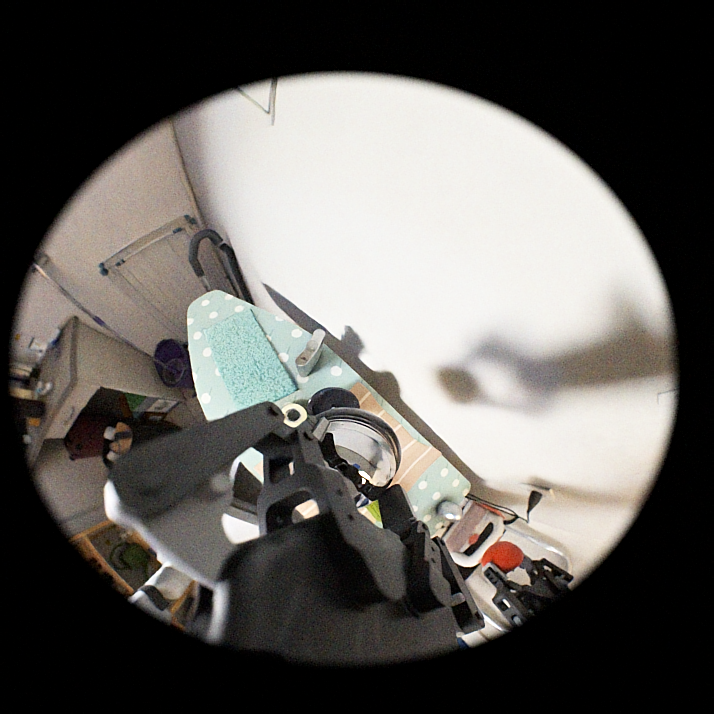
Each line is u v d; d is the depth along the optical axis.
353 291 0.258
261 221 0.248
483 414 0.224
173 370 0.795
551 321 0.080
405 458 0.347
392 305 0.223
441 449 0.453
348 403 0.307
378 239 0.152
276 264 0.359
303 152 0.081
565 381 0.090
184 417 0.935
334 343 0.475
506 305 0.108
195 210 0.369
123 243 0.236
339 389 0.280
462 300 0.142
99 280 0.241
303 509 0.266
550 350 0.093
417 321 0.211
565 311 0.065
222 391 0.315
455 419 0.297
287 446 0.057
